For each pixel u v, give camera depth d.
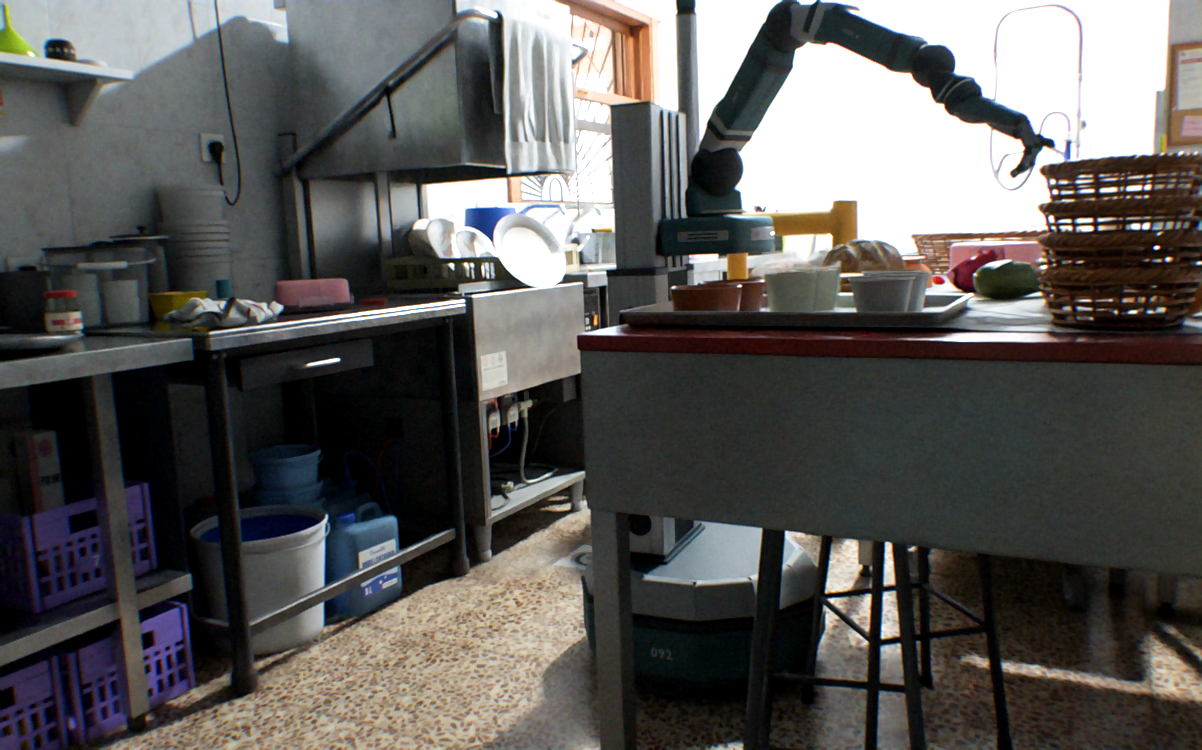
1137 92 4.733
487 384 2.881
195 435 2.877
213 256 2.678
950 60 1.585
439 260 3.204
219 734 1.965
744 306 1.406
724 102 1.985
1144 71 4.706
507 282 3.097
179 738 1.955
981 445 1.033
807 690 1.993
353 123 2.923
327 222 3.190
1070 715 1.907
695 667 1.983
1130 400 0.960
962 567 2.752
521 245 3.185
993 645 1.770
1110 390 0.967
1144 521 0.970
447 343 2.745
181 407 2.830
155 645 2.084
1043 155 4.970
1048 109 4.928
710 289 1.279
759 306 1.427
